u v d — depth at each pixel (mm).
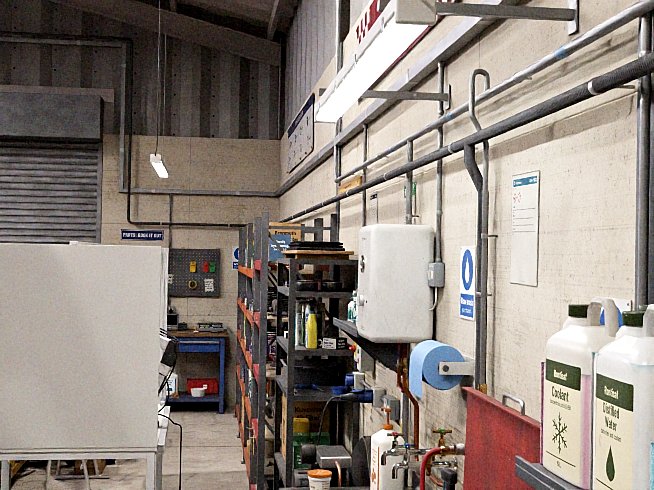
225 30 11164
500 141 2760
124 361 4337
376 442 3586
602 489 1407
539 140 2427
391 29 2068
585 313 1617
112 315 4332
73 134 10703
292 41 10606
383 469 3547
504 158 2711
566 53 2128
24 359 4276
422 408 3668
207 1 10941
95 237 11135
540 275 2401
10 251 4273
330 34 7317
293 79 10162
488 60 2895
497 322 2746
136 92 11253
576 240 2171
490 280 2822
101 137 10911
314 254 5249
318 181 7306
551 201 2334
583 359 1503
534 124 2474
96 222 11112
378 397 4410
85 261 4318
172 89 11306
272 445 7753
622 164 1939
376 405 4409
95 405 4317
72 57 11083
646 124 1779
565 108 2261
